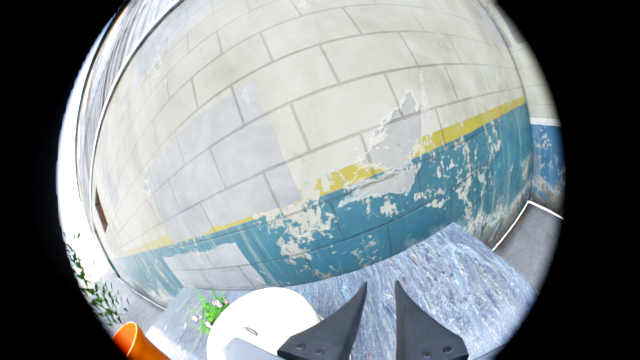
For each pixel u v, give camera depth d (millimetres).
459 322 150
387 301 367
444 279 313
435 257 418
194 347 254
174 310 477
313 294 528
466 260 308
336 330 55
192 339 297
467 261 301
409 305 63
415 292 341
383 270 507
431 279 348
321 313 423
